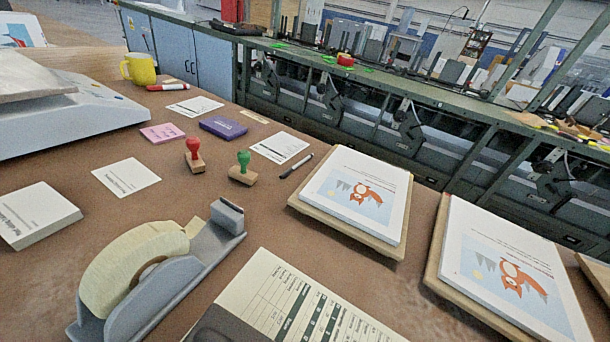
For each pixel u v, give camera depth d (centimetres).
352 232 39.3
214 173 48.8
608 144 131.6
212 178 47.5
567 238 145.5
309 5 464.5
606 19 125.2
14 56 50.0
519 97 274.3
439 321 32.3
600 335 35.0
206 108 73.4
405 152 176.6
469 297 33.3
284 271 34.0
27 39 71.8
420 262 39.9
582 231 139.6
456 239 41.1
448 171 166.9
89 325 23.9
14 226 30.4
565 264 46.1
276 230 39.8
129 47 281.2
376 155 185.0
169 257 26.0
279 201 45.6
